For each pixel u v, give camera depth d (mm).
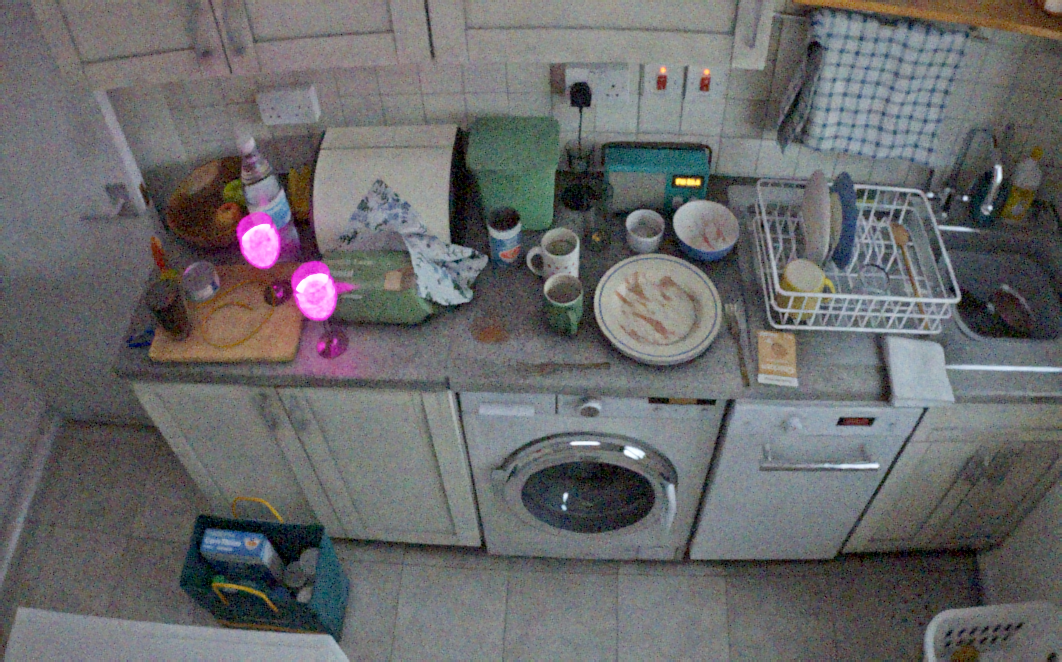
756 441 1685
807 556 2121
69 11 1234
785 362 1532
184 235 1747
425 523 2084
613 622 2169
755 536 2034
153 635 1394
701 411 1663
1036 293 1727
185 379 1601
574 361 1560
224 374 1580
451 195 1664
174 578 2268
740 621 2150
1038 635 1682
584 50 1288
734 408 1595
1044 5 1314
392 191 1673
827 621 2131
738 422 1626
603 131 1803
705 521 1979
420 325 1627
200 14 1246
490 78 1710
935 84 1540
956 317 1636
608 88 1673
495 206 1720
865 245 1728
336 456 1847
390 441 1778
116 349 2258
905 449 1679
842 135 1669
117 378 2380
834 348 1553
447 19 1256
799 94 1671
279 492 2015
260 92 1722
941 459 1718
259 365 1583
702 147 1672
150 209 1828
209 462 1924
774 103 1703
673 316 1595
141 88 1739
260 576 2099
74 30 1265
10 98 1537
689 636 2134
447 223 1684
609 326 1564
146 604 2216
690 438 1752
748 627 2138
